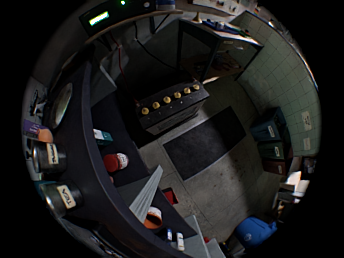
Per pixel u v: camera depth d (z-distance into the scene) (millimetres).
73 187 98
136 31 383
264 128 716
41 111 158
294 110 387
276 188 665
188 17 395
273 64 449
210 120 1023
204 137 977
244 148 933
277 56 326
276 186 681
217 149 941
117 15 124
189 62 880
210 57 474
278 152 537
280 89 521
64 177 112
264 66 595
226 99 1098
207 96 607
